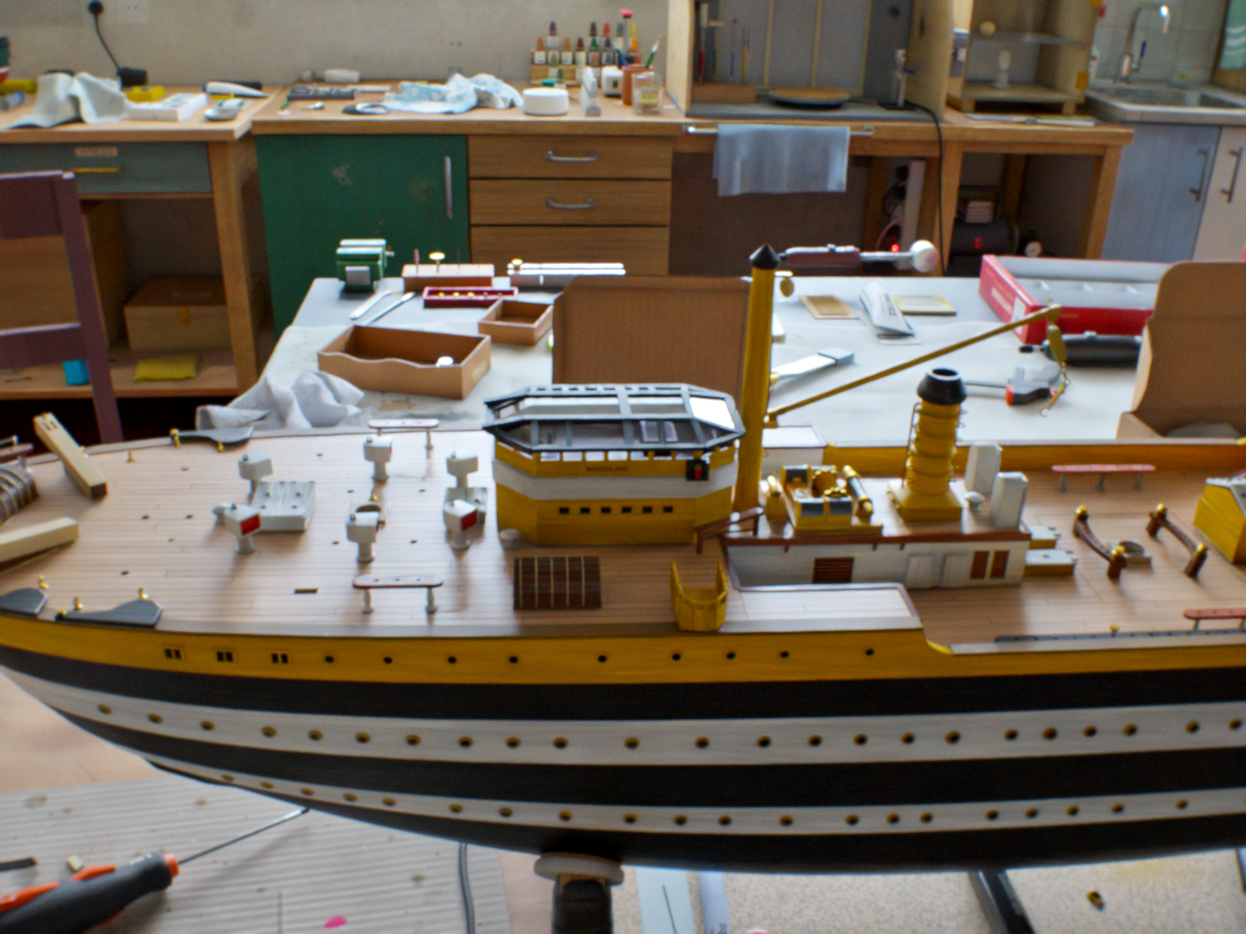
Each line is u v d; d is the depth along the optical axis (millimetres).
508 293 1575
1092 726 449
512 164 2557
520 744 435
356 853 623
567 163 2567
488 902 596
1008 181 3240
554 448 445
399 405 1230
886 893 563
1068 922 548
